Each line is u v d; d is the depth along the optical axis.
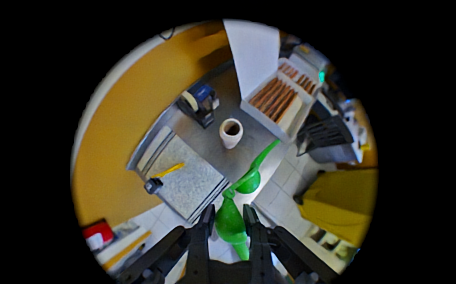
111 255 0.518
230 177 0.388
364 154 0.654
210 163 0.387
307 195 1.024
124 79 0.133
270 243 0.060
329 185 0.840
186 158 0.382
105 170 0.246
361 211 0.331
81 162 0.137
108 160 0.243
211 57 0.289
